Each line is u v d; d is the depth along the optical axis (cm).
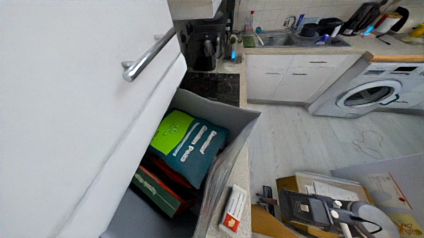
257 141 150.7
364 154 130.4
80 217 11.9
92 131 12.0
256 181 123.8
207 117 35.4
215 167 19.7
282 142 147.0
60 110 9.5
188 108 37.9
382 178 80.6
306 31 120.5
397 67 97.7
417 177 66.3
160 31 21.4
